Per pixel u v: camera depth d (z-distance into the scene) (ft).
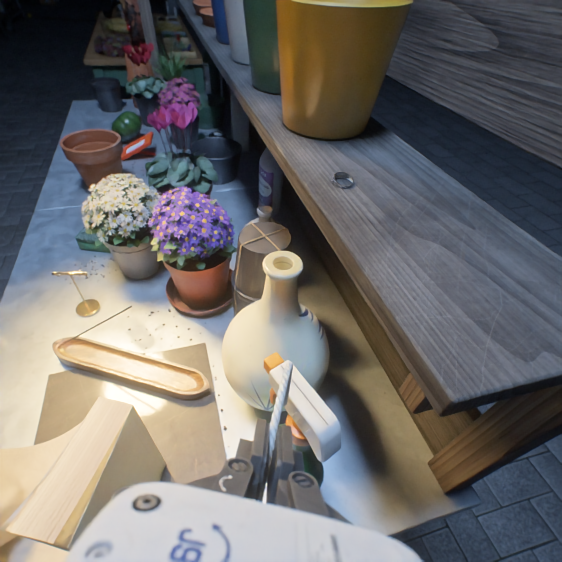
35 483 1.332
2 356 1.837
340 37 1.012
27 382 1.736
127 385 1.731
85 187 3.094
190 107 2.208
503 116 0.967
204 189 2.347
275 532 0.307
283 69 1.186
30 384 1.729
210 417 1.632
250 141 3.955
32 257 2.401
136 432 1.126
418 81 1.254
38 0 27.453
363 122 1.266
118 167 2.940
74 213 2.800
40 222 2.693
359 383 1.804
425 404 0.697
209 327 2.027
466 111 1.078
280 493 0.448
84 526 0.883
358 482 1.469
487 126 1.018
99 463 0.948
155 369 1.760
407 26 1.268
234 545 0.280
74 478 0.920
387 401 1.738
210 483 0.428
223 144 3.344
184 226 1.700
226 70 1.913
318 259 2.507
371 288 0.743
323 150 1.209
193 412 1.646
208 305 2.097
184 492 0.342
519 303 0.711
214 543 0.278
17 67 15.168
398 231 0.877
